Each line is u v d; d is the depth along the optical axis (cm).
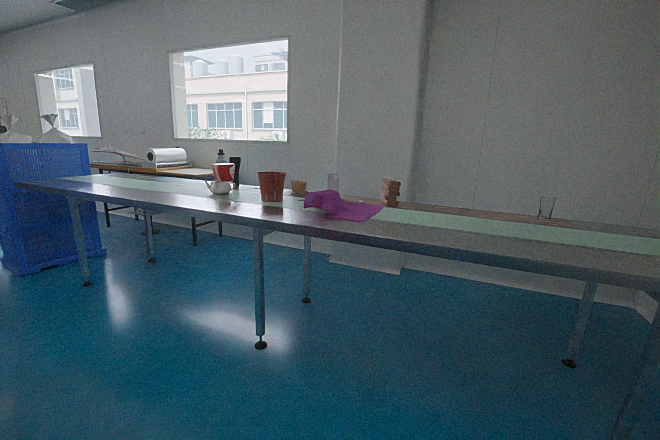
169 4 327.2
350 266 282.0
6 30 444.6
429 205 178.3
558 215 230.3
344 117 260.0
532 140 226.7
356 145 261.2
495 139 236.2
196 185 221.4
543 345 174.3
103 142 419.1
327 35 269.0
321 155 296.0
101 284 226.3
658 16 183.5
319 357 159.4
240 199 173.2
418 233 119.2
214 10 307.2
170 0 325.6
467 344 174.0
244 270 263.8
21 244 230.3
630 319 203.7
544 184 229.7
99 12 371.2
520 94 223.3
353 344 171.0
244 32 299.5
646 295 213.5
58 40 413.7
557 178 225.5
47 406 119.8
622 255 101.4
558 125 218.2
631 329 191.6
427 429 119.3
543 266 94.0
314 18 270.1
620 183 210.7
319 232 122.5
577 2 198.3
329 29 267.2
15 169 223.2
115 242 319.0
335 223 129.4
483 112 235.4
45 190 197.3
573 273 91.1
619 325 196.2
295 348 165.7
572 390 140.2
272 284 240.0
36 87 457.9
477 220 144.4
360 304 215.0
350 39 244.1
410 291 237.2
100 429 112.1
